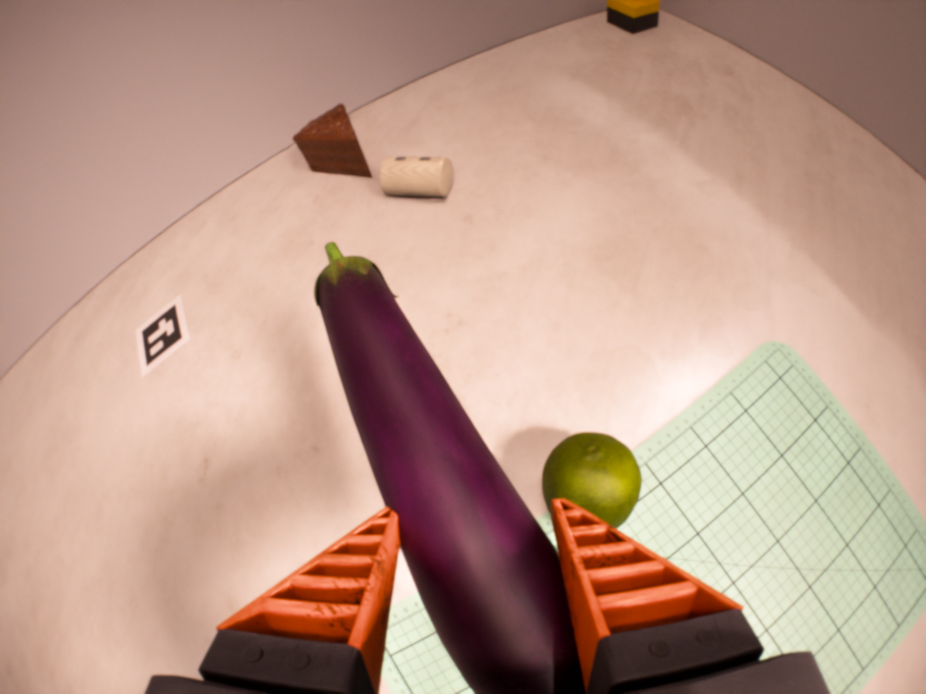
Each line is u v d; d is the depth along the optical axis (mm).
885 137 438
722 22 581
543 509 331
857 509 272
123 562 356
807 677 52
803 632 241
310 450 385
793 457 306
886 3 309
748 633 72
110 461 416
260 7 434
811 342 348
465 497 132
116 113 422
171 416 428
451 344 411
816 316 358
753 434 322
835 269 376
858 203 408
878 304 349
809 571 262
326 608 92
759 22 518
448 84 620
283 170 589
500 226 466
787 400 328
